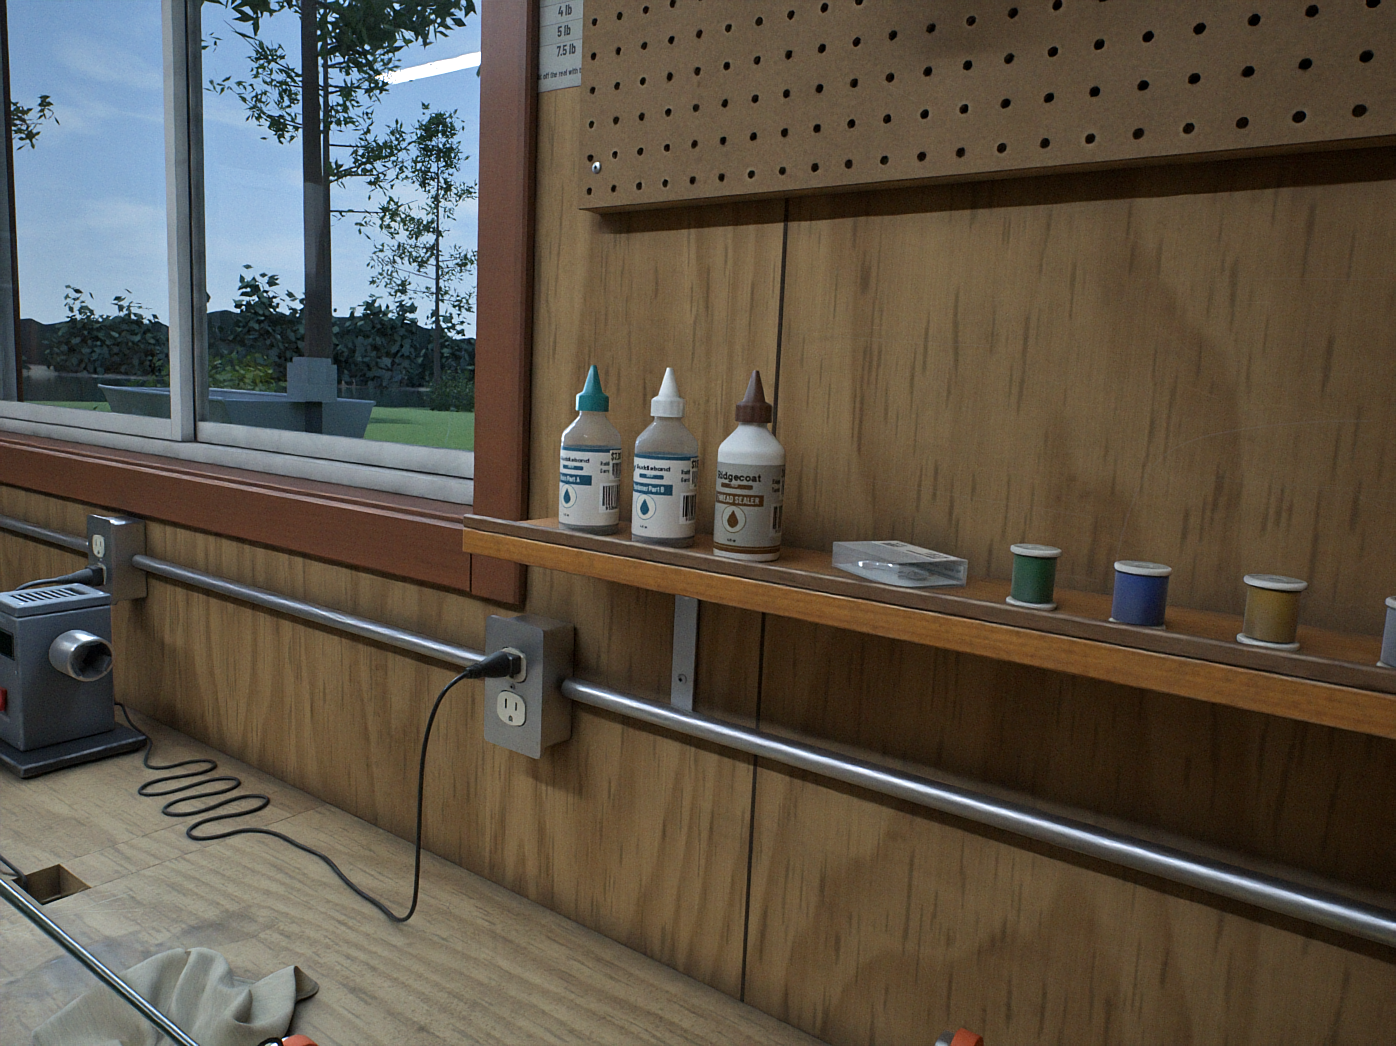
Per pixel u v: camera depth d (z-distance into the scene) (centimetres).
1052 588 53.6
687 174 71.4
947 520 64.5
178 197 131.9
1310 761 53.4
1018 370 61.0
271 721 115.6
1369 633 51.4
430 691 97.6
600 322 80.8
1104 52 54.3
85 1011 69.9
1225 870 54.6
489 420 87.5
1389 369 50.0
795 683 72.4
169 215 133.0
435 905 89.2
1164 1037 59.0
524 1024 73.3
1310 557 52.7
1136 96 53.5
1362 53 47.7
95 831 100.2
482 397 87.8
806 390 69.9
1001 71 57.6
